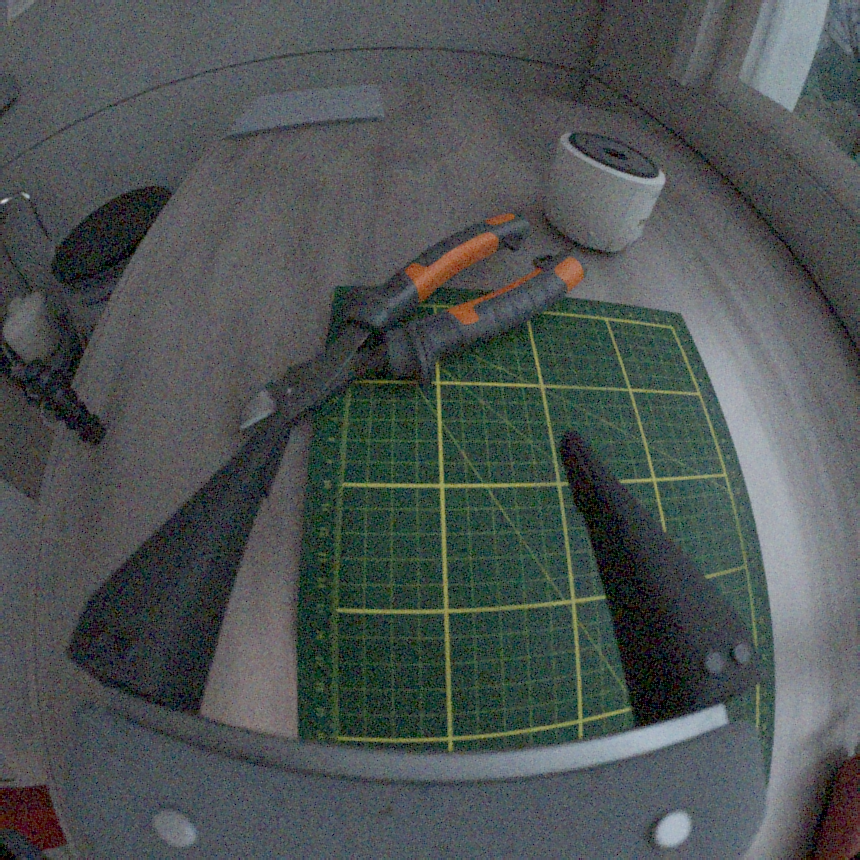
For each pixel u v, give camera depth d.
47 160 0.604
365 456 0.168
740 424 0.197
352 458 0.167
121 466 0.157
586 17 0.562
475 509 0.160
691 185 0.372
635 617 0.064
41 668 0.099
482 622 0.139
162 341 0.195
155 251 0.235
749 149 0.352
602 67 0.634
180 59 0.545
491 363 0.197
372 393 0.183
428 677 0.127
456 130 0.357
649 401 0.194
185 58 0.548
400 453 0.170
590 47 0.638
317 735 0.112
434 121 0.369
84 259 0.626
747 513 0.166
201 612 0.058
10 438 1.026
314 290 0.218
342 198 0.270
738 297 0.262
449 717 0.120
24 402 1.112
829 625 0.134
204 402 0.178
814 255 0.302
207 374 0.186
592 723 0.119
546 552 0.153
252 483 0.085
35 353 0.821
